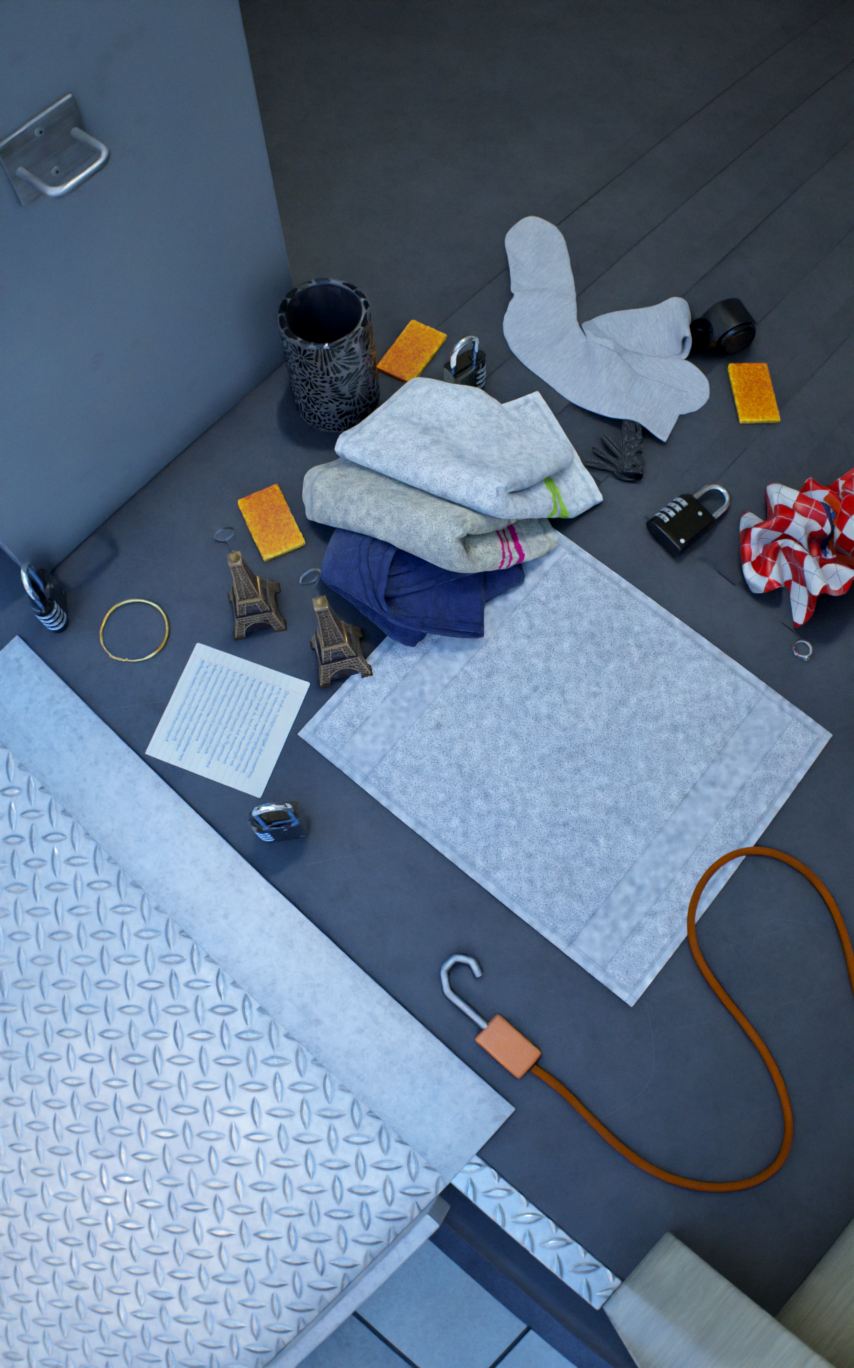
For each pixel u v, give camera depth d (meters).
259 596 0.987
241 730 1.002
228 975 0.924
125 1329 0.921
